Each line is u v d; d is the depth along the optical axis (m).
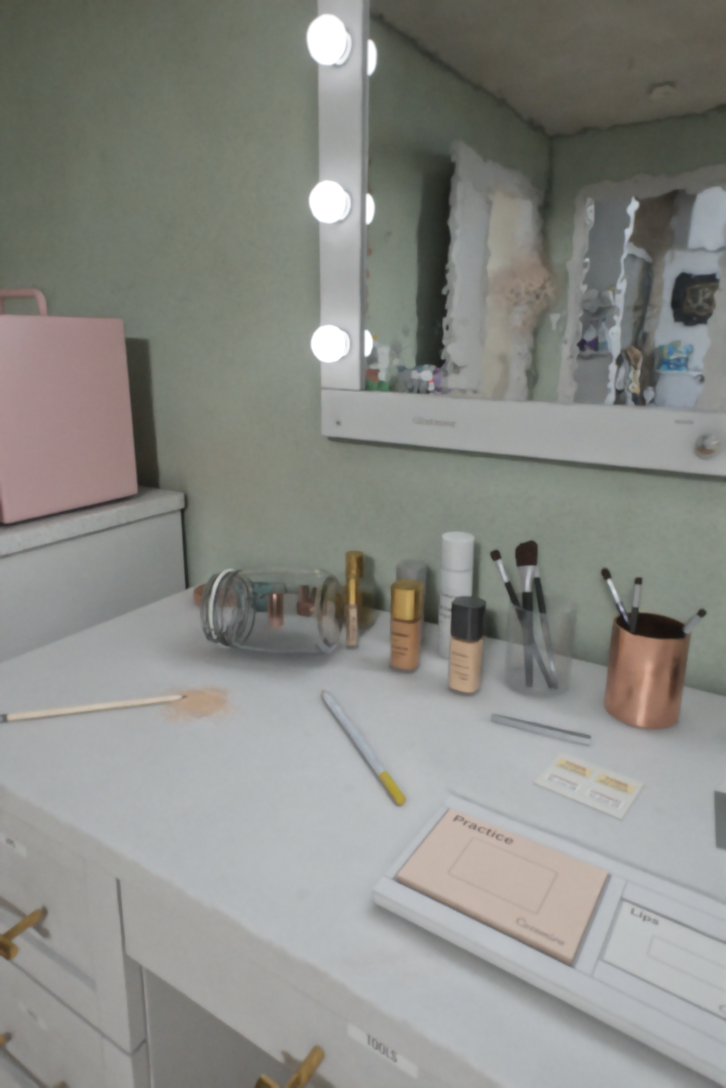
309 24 0.870
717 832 0.562
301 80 0.893
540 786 0.617
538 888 0.483
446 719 0.720
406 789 0.611
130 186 1.087
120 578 1.090
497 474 0.869
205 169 1.004
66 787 0.613
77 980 0.655
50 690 0.774
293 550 1.078
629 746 0.678
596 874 0.496
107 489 1.065
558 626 0.872
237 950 0.482
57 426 0.980
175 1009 0.669
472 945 0.448
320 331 0.875
